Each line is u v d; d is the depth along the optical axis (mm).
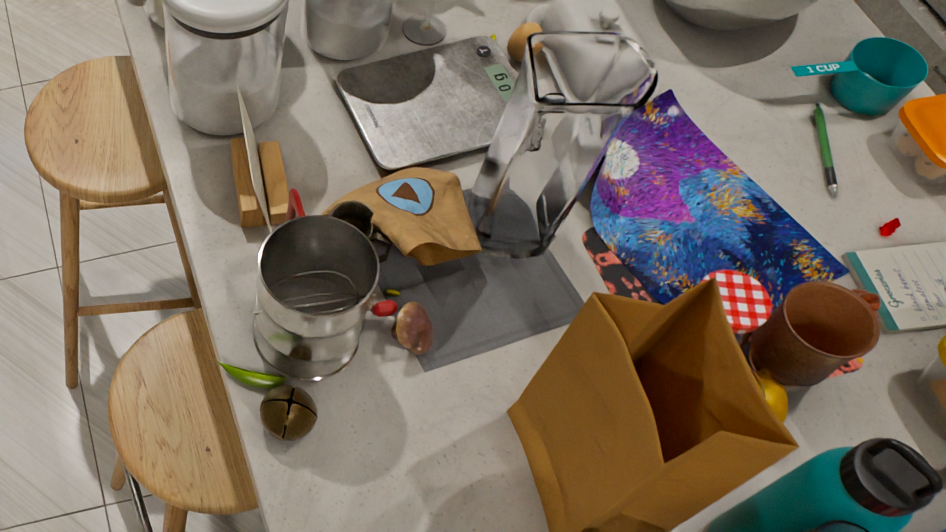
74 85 1560
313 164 1113
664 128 1110
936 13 2147
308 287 1023
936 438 904
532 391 880
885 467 667
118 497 1873
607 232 1039
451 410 947
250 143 1042
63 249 1634
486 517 890
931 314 961
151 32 1238
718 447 691
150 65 1208
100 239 2189
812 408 926
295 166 1113
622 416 727
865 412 921
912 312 964
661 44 1177
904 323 958
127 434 1240
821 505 696
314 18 1158
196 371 1283
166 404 1261
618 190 1069
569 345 791
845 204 1043
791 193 1055
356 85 1148
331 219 905
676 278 1006
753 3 1079
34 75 2463
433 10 1229
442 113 1118
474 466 916
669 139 1101
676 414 798
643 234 1036
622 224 1044
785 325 873
